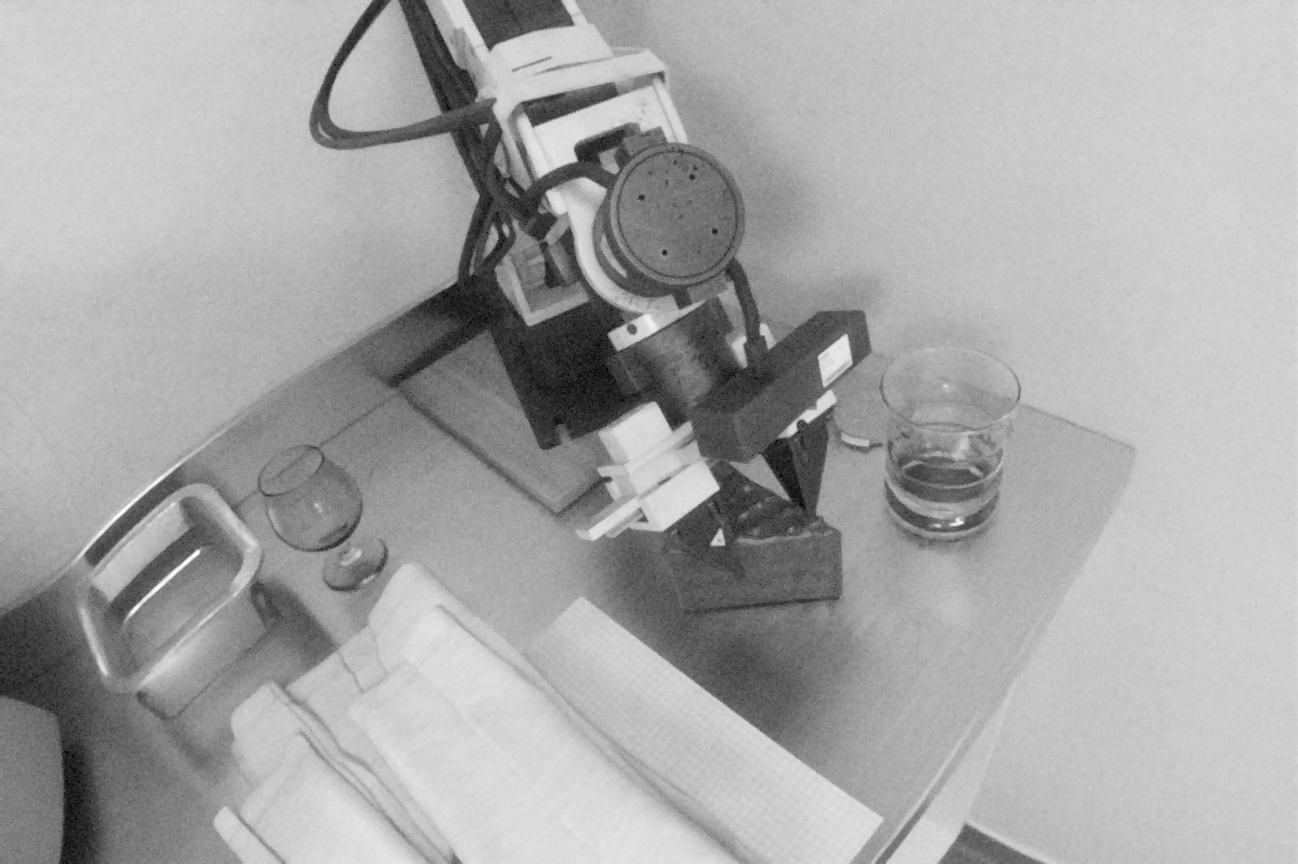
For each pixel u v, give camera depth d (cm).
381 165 66.8
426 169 70.1
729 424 34.2
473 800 40.2
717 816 39.5
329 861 38.4
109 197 49.1
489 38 39.9
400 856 37.0
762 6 53.0
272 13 53.4
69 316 49.7
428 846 39.2
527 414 64.2
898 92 49.9
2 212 44.1
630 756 42.1
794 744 41.7
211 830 41.9
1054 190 46.1
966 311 56.7
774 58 55.2
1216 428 45.5
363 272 69.3
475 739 43.1
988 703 41.1
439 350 76.4
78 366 51.9
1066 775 81.9
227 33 51.1
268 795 42.2
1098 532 49.4
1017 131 45.5
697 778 41.3
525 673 46.3
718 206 32.9
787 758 41.1
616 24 64.0
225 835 39.4
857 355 41.0
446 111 50.2
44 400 49.9
